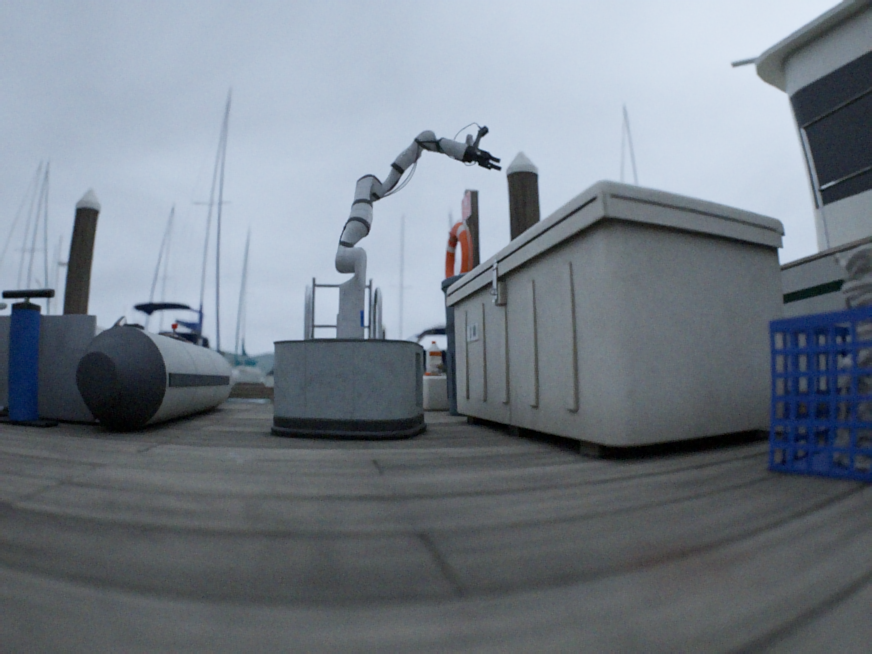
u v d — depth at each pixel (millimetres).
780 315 1086
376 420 1472
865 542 323
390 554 481
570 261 1155
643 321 985
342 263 1718
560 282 1211
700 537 461
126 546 416
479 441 1447
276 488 771
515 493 760
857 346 565
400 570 435
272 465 986
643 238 999
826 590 263
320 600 359
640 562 418
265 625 304
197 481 773
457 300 2078
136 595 312
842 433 643
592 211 1000
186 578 367
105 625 251
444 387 2919
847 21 1614
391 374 1503
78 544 390
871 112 1648
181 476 800
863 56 1581
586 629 299
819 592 265
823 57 1885
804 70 2064
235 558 435
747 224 1050
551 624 313
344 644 287
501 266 1559
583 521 579
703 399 1011
